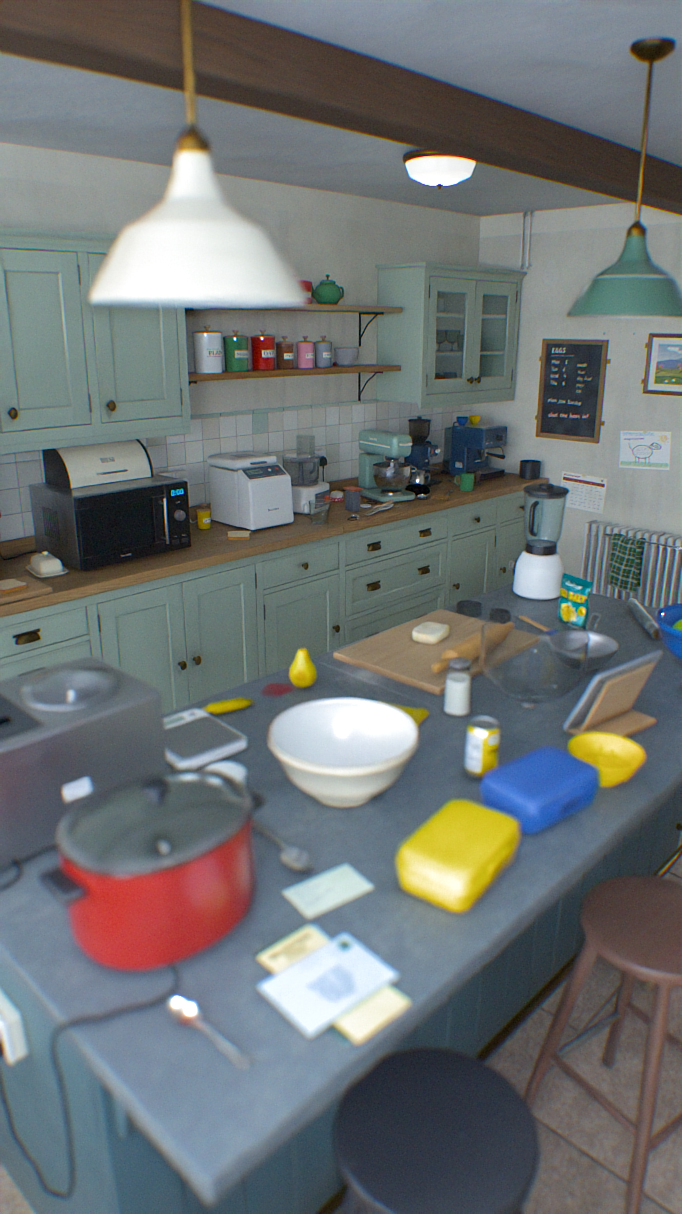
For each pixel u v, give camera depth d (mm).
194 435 3792
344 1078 999
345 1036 1038
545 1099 1964
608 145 2876
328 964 1155
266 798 1580
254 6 1683
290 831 1476
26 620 2782
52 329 2876
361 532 3915
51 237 2771
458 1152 1168
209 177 1098
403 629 2413
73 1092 1180
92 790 1444
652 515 4608
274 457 3750
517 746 1778
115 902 1090
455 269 4331
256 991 1113
